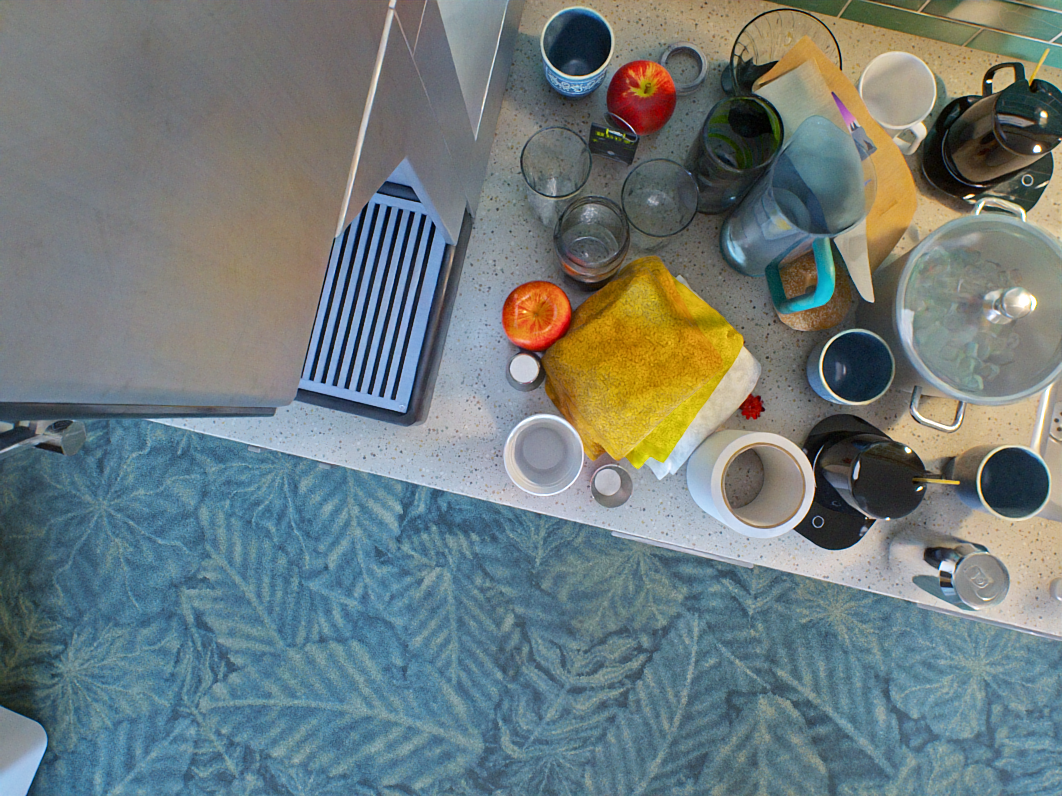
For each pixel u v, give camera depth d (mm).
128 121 195
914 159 807
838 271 776
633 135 728
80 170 181
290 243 318
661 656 1687
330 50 314
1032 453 712
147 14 193
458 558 1698
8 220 162
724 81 790
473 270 805
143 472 1710
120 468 1710
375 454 799
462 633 1692
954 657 1683
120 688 1692
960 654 1683
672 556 1695
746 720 1680
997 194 783
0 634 1698
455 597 1695
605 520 795
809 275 777
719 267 804
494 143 810
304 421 800
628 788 1677
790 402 798
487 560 1697
